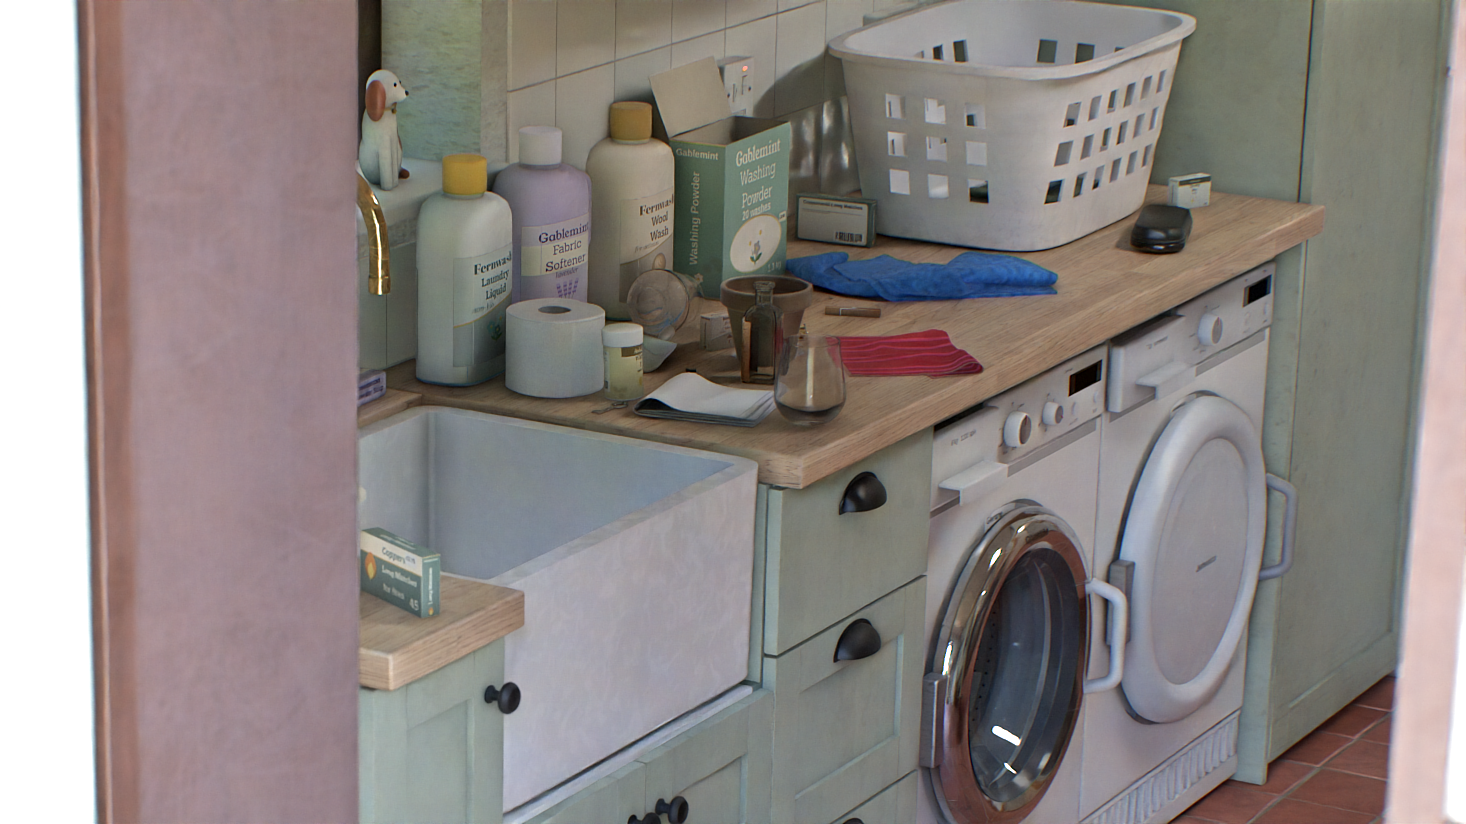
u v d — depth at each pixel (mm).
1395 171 6339
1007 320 5336
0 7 2352
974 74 5572
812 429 4823
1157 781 6040
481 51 5146
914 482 5037
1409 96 6332
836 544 4883
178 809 2723
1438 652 2066
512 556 4922
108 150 2508
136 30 2530
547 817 4409
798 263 5546
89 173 2502
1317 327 6147
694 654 4662
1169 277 5572
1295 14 5958
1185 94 6084
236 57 2625
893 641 5088
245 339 2691
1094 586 5561
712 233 5402
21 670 2483
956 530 5261
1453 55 1978
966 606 5257
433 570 4122
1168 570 5804
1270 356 6104
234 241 2660
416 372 5016
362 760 4086
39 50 2384
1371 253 6314
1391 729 6558
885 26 5896
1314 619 6395
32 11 2373
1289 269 6050
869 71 5681
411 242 5076
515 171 5127
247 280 2680
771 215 5509
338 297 2776
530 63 5237
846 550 4909
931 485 5119
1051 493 5501
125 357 2561
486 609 4166
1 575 2452
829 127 5978
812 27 5876
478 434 4903
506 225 4996
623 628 4505
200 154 2611
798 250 5713
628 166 5251
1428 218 6486
